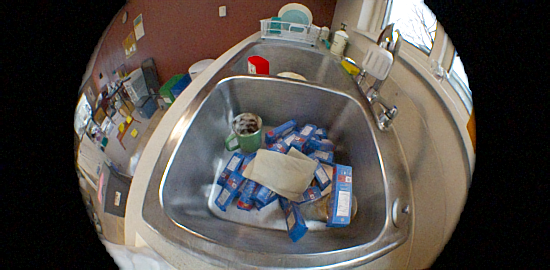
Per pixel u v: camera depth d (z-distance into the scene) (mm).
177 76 1327
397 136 237
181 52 1059
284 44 532
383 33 69
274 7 702
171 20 636
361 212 204
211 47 1062
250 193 275
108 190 261
